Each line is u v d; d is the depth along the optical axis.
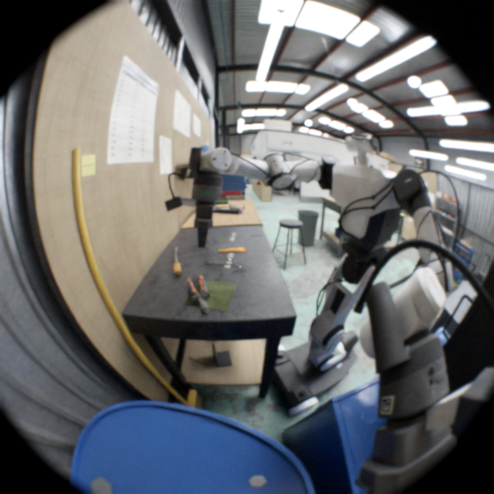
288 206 6.440
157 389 0.690
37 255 0.240
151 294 0.632
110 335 0.472
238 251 0.952
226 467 0.138
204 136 2.395
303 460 0.258
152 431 0.201
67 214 0.296
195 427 0.244
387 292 0.134
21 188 0.125
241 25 1.093
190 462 0.140
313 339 0.882
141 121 0.606
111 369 0.529
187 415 0.275
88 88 0.155
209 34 1.310
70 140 0.213
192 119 1.576
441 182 1.789
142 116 0.596
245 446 0.200
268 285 0.681
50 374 0.158
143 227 0.837
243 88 5.719
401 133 5.479
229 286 0.681
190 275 0.756
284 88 5.616
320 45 1.542
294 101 7.442
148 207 0.884
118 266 0.604
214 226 1.442
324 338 0.730
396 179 0.335
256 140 7.206
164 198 1.113
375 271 0.121
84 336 0.423
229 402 0.932
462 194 1.112
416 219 0.281
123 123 0.464
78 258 0.361
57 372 0.191
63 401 0.147
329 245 3.257
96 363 0.450
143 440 0.164
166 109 0.856
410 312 0.107
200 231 0.516
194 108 1.569
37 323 0.192
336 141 5.889
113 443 0.113
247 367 0.980
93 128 0.295
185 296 0.629
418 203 0.267
